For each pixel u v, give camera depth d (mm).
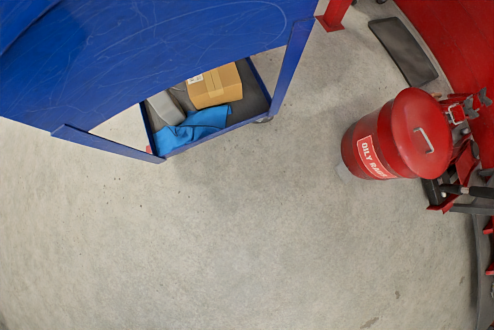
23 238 755
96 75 189
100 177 824
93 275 753
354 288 767
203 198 820
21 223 769
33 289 706
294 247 796
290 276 778
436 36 859
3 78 100
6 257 721
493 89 619
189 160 841
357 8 987
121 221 798
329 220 813
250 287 770
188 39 213
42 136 848
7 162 820
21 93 131
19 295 683
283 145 854
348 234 804
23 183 805
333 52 926
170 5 155
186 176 832
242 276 777
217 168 838
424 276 767
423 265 776
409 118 465
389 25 972
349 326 736
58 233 775
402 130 466
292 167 842
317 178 837
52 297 711
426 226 807
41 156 832
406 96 483
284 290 769
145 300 747
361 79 908
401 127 468
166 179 828
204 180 830
